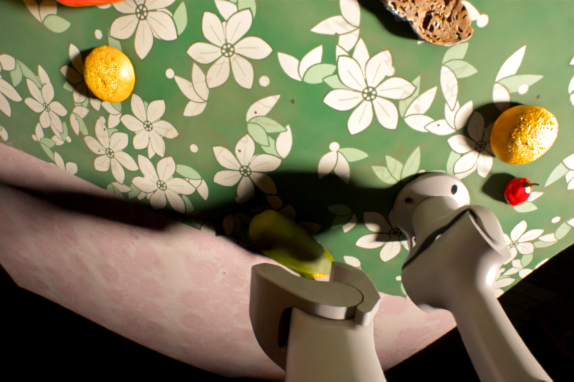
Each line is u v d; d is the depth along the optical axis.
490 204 0.330
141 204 0.434
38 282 0.768
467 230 0.228
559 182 0.292
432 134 0.295
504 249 0.222
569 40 0.214
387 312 0.498
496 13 0.212
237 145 0.345
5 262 0.731
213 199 0.401
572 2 0.200
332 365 0.135
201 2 0.252
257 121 0.322
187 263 0.504
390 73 0.267
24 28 0.288
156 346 0.836
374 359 0.149
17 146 0.413
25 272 0.744
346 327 0.176
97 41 0.286
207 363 0.827
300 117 0.311
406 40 0.245
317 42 0.262
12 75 0.331
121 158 0.386
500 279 0.407
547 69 0.229
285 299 0.209
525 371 0.157
